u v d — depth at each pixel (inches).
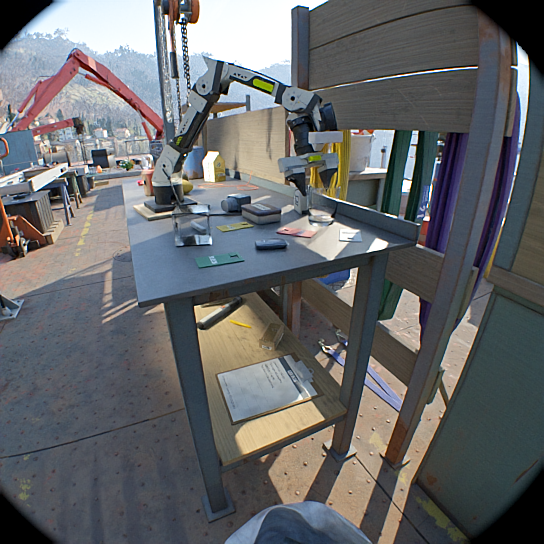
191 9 41.20
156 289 18.88
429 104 26.25
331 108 27.91
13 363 57.11
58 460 38.75
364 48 31.35
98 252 115.35
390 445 38.25
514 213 19.77
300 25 38.09
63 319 72.51
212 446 27.88
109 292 85.29
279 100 28.65
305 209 35.00
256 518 22.68
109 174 328.91
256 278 20.41
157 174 35.92
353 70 33.76
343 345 62.36
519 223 19.58
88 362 58.32
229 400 37.39
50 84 284.72
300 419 34.83
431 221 31.64
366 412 46.88
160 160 35.01
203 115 32.77
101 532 30.38
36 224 122.24
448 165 28.53
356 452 40.34
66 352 60.99
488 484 25.07
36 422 44.45
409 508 32.84
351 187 60.34
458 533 28.74
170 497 35.19
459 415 27.88
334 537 24.48
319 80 39.81
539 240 18.61
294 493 35.73
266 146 54.25
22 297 82.86
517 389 22.06
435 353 29.36
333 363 57.56
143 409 48.12
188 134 32.74
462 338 62.71
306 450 41.30
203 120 33.64
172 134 70.30
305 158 30.06
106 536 30.01
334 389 38.90
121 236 133.14
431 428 43.24
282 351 46.00
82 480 36.39
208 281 19.76
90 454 40.13
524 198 18.89
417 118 27.83
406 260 33.10
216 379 40.82
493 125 19.97
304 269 21.90
